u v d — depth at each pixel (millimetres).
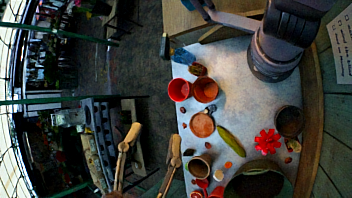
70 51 4220
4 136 1707
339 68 174
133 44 2076
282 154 455
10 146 1944
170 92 607
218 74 582
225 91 572
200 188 652
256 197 476
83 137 1220
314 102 304
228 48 552
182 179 1742
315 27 122
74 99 1516
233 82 553
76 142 4198
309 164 308
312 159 292
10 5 1234
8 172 1406
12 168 1714
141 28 1977
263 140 483
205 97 593
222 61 570
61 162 3364
